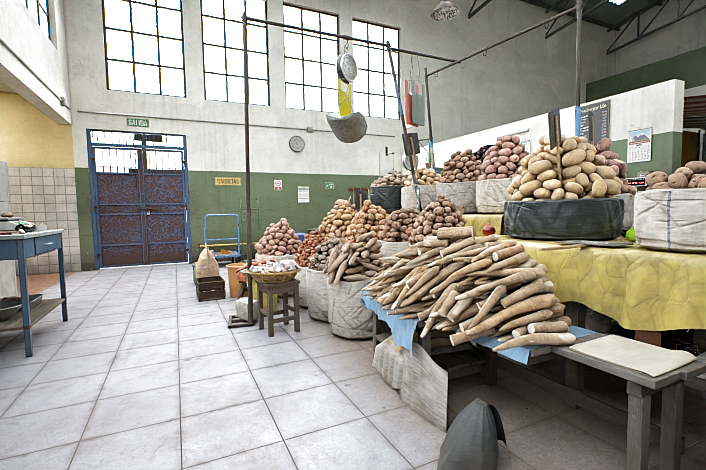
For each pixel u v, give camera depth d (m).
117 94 6.711
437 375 1.721
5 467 1.476
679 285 1.360
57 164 6.397
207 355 2.600
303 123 8.206
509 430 1.661
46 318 3.615
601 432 1.634
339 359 2.488
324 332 3.047
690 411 1.786
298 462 1.474
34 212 6.299
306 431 1.681
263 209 7.934
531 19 10.979
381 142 9.062
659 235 1.443
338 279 2.769
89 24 6.482
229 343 2.831
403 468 1.429
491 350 2.057
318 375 2.252
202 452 1.547
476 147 7.033
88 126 6.554
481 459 1.368
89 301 4.296
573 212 1.913
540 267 1.638
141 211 6.983
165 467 1.459
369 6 8.733
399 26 9.103
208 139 7.398
